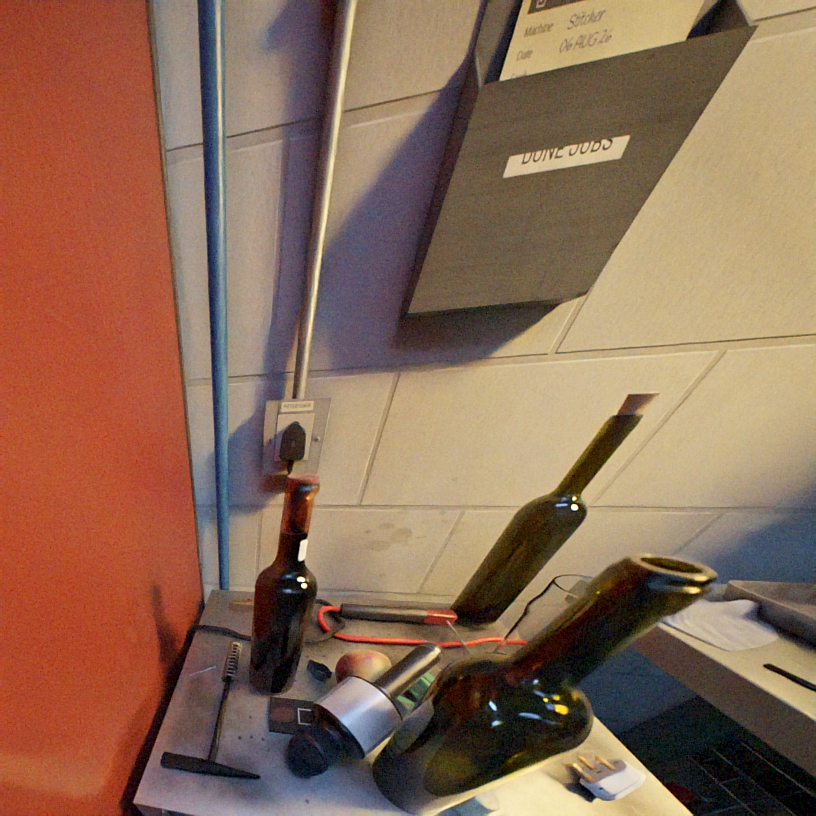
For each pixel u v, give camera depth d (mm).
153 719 427
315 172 315
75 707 236
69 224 183
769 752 565
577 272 307
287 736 370
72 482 208
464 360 390
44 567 189
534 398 403
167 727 388
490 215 289
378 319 379
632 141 251
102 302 222
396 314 373
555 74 235
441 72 269
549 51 251
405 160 301
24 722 184
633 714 776
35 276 162
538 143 258
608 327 350
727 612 390
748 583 413
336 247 346
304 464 474
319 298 376
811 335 329
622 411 320
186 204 345
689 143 270
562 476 456
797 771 535
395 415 442
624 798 298
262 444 501
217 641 523
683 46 220
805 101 250
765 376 354
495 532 530
